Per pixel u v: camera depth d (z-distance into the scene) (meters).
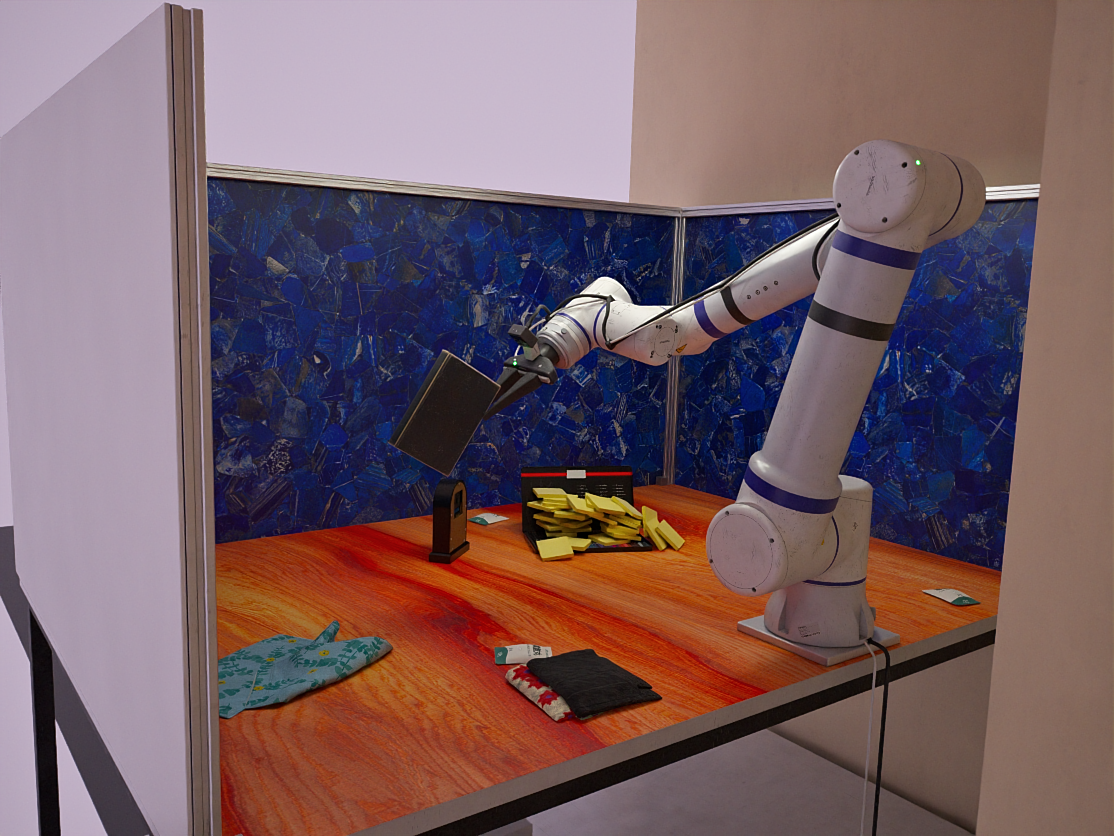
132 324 1.055
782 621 1.744
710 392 2.978
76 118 1.233
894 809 2.436
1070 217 1.051
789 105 2.727
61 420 1.465
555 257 2.769
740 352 2.867
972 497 2.294
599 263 2.868
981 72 2.263
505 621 1.825
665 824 2.339
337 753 1.301
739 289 1.764
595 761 1.331
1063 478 1.074
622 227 2.902
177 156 0.904
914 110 2.410
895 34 2.441
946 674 2.434
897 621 1.886
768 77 2.782
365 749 1.314
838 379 1.469
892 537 2.481
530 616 1.856
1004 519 2.233
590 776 1.343
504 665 1.615
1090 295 1.039
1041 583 1.102
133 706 1.172
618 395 2.981
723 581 1.614
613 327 1.808
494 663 1.623
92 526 1.315
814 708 1.635
